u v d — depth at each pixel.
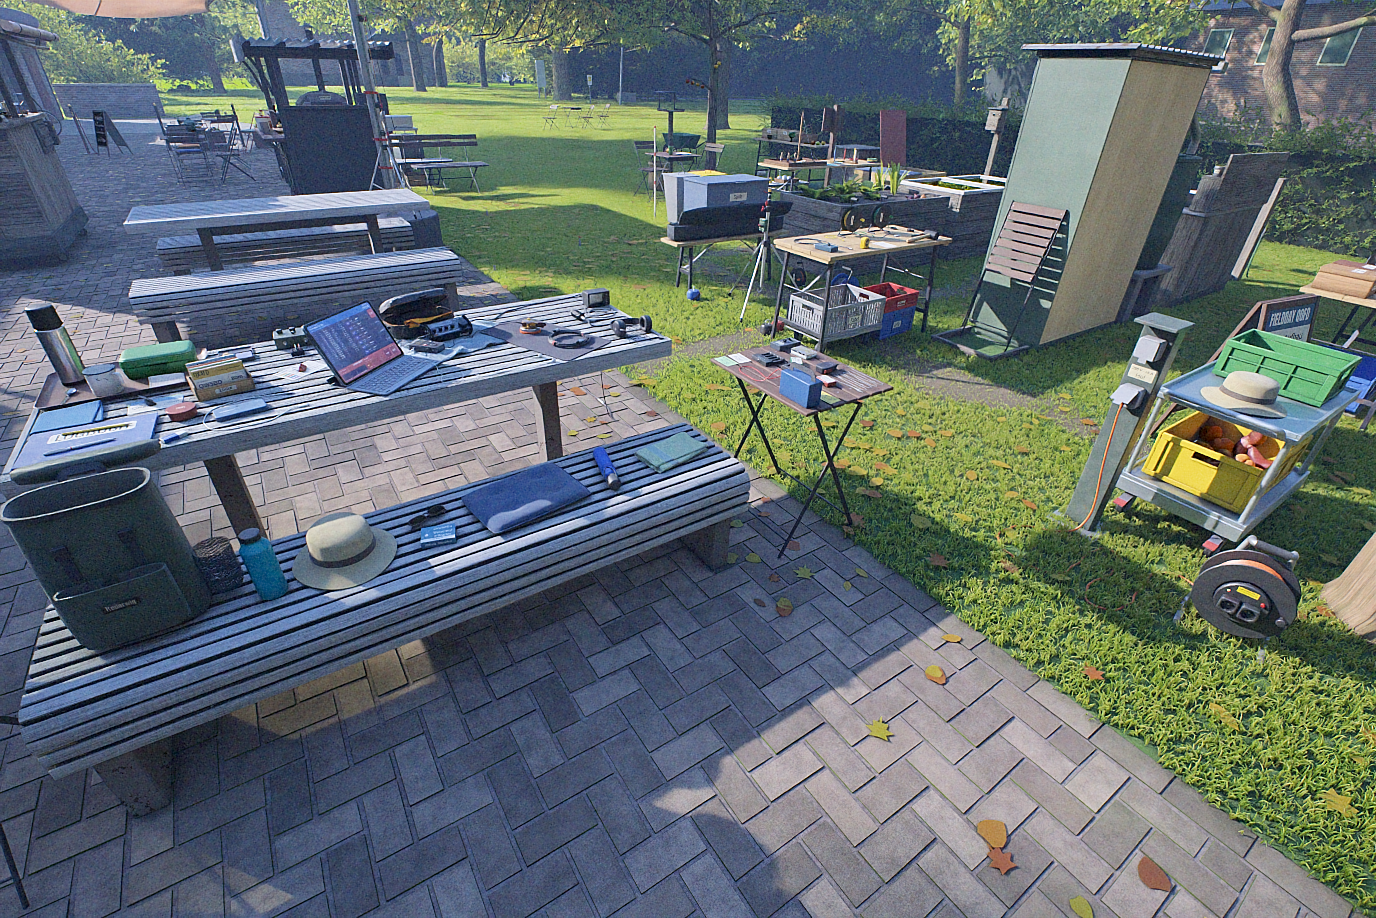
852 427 3.557
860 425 3.557
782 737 1.867
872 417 3.646
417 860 1.542
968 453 3.329
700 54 43.356
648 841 1.604
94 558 1.393
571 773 1.752
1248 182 5.463
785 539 2.551
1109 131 3.901
